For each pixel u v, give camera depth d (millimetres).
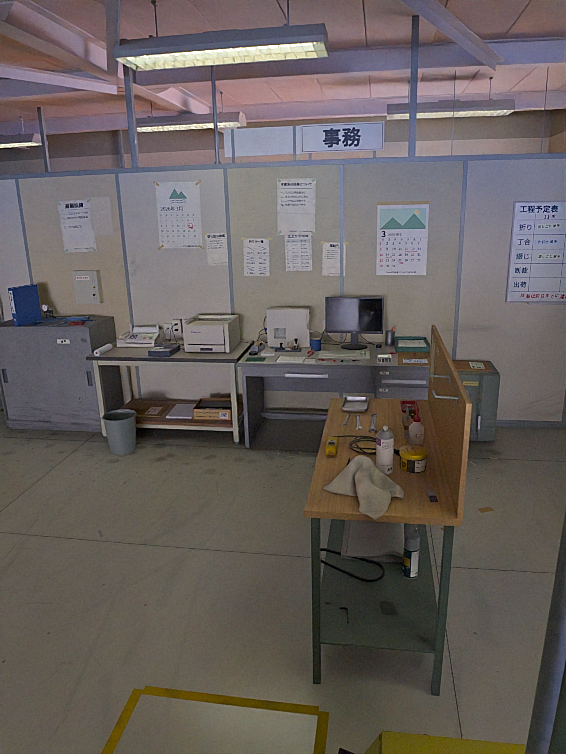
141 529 3180
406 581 2357
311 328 4509
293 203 4234
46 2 3287
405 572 2373
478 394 4055
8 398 4671
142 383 4898
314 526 1897
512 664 2165
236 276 4477
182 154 8636
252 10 3576
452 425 1943
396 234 4181
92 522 3261
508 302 4184
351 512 1840
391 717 1955
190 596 2614
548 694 380
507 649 2241
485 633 2332
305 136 4087
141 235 4498
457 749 1024
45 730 1927
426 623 2113
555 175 3892
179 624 2436
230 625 2424
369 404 2833
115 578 2754
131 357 4179
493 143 7904
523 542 2956
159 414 4495
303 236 4298
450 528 1819
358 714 1971
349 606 2219
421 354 4011
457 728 1902
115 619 2472
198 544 3025
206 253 4459
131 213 4456
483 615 2436
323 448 2334
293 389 4620
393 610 2188
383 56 4528
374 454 2264
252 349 4210
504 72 5425
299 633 2368
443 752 1019
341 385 4544
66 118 7334
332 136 4058
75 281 4634
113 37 3369
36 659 2248
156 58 3452
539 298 4141
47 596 2628
